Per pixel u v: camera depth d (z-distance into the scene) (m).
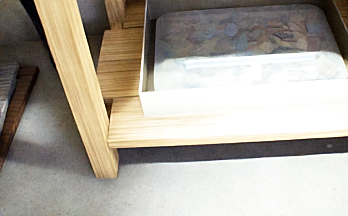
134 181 0.723
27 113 0.847
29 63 0.947
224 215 0.667
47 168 0.755
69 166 0.754
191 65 0.700
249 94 0.658
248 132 0.653
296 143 0.744
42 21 0.508
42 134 0.808
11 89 0.863
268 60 0.693
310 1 0.822
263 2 0.825
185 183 0.712
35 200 0.713
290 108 0.677
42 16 0.503
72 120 0.824
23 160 0.771
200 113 0.686
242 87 0.648
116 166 0.729
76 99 0.600
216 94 0.658
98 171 0.717
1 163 0.757
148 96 0.660
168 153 0.755
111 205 0.696
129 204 0.695
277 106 0.677
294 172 0.706
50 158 0.769
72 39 0.527
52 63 0.912
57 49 0.538
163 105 0.674
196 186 0.706
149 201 0.696
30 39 0.994
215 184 0.706
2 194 0.726
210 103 0.671
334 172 0.698
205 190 0.700
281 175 0.705
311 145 0.738
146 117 0.691
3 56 0.973
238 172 0.717
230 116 0.677
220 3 0.827
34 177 0.744
